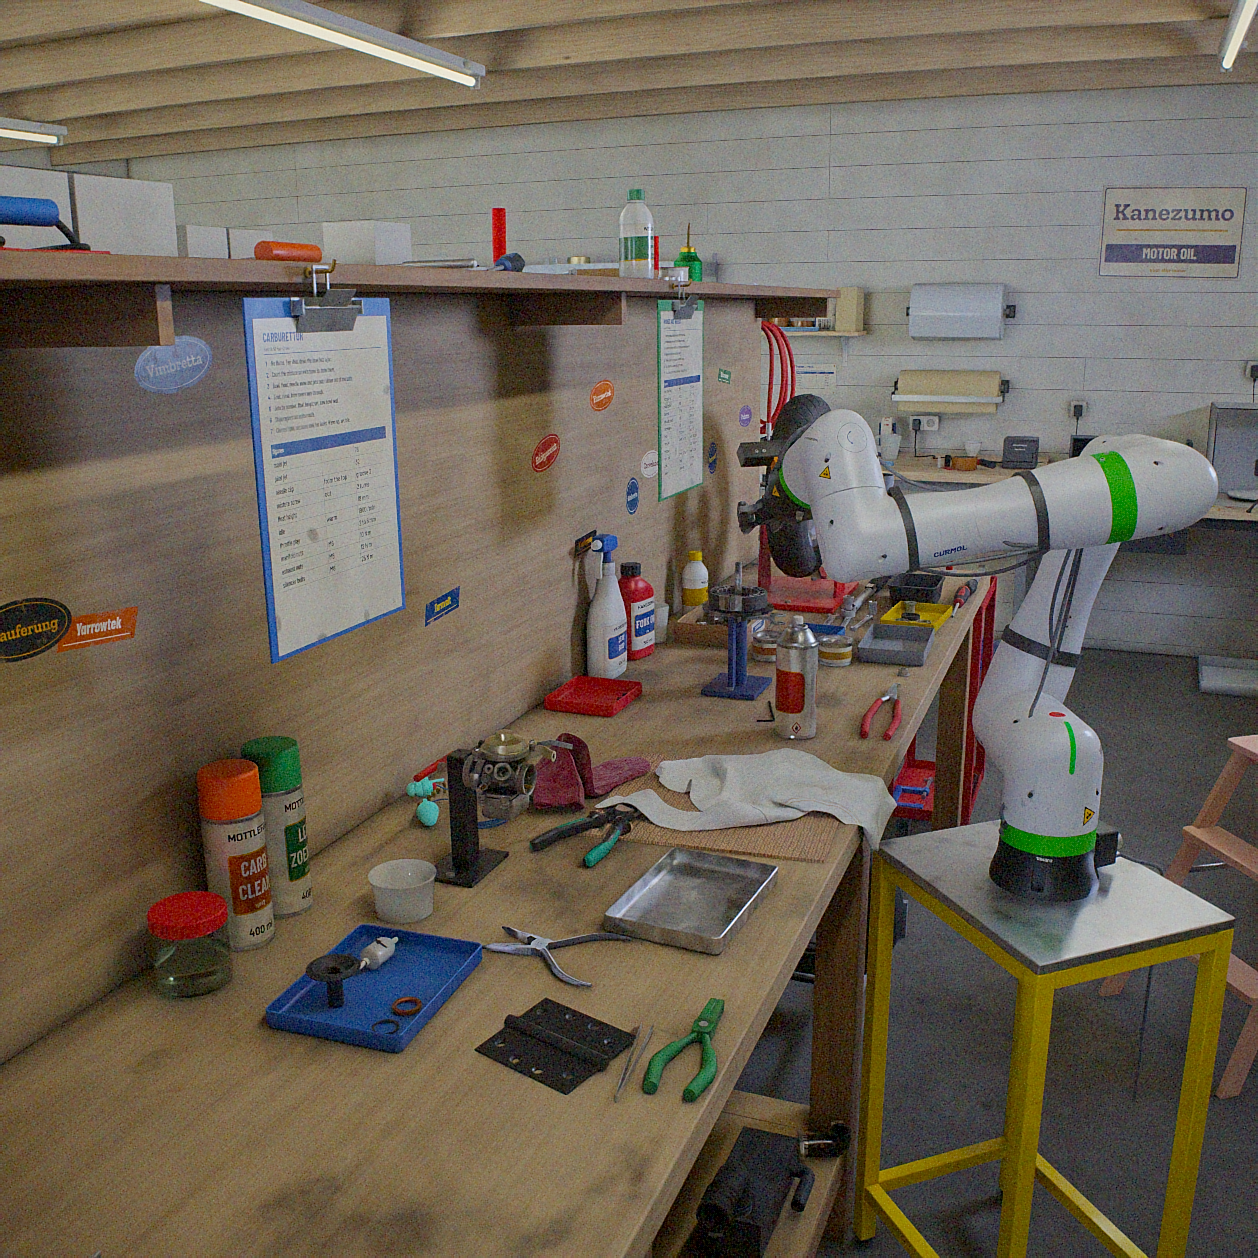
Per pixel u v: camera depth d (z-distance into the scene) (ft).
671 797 5.761
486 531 6.407
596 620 7.547
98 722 4.002
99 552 3.946
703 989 4.147
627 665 7.956
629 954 4.381
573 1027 3.887
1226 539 18.119
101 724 4.015
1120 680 17.584
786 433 8.984
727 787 5.695
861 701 7.175
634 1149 3.346
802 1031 9.116
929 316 18.078
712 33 13.351
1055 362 18.419
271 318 3.502
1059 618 5.831
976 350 18.797
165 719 4.297
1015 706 5.971
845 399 19.710
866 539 5.332
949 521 5.341
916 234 18.711
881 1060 6.638
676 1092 3.594
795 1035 9.066
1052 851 5.679
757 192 19.434
